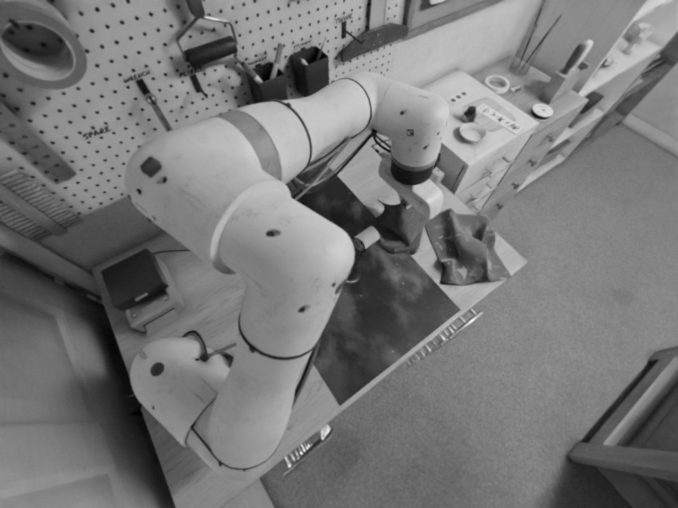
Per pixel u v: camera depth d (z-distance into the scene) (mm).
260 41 699
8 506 435
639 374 1622
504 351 1670
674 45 2084
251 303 322
